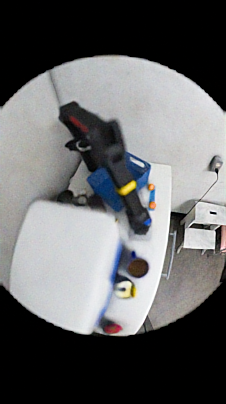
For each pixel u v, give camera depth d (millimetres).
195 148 645
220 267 950
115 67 363
